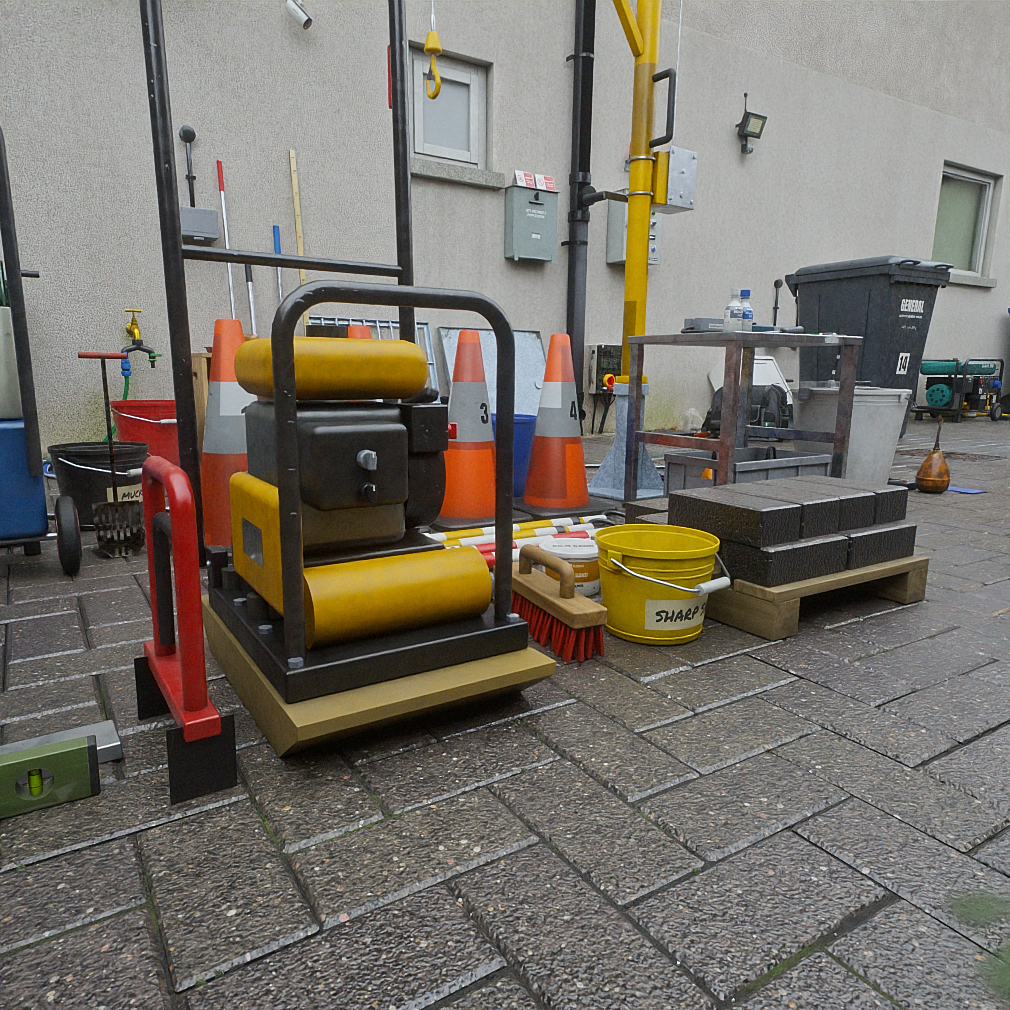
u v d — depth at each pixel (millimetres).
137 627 1166
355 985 500
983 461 3447
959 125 6352
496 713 889
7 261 1293
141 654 1058
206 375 2949
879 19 5592
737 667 1035
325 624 792
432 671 843
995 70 6499
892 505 1346
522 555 1202
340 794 719
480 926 558
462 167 3930
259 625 886
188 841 647
